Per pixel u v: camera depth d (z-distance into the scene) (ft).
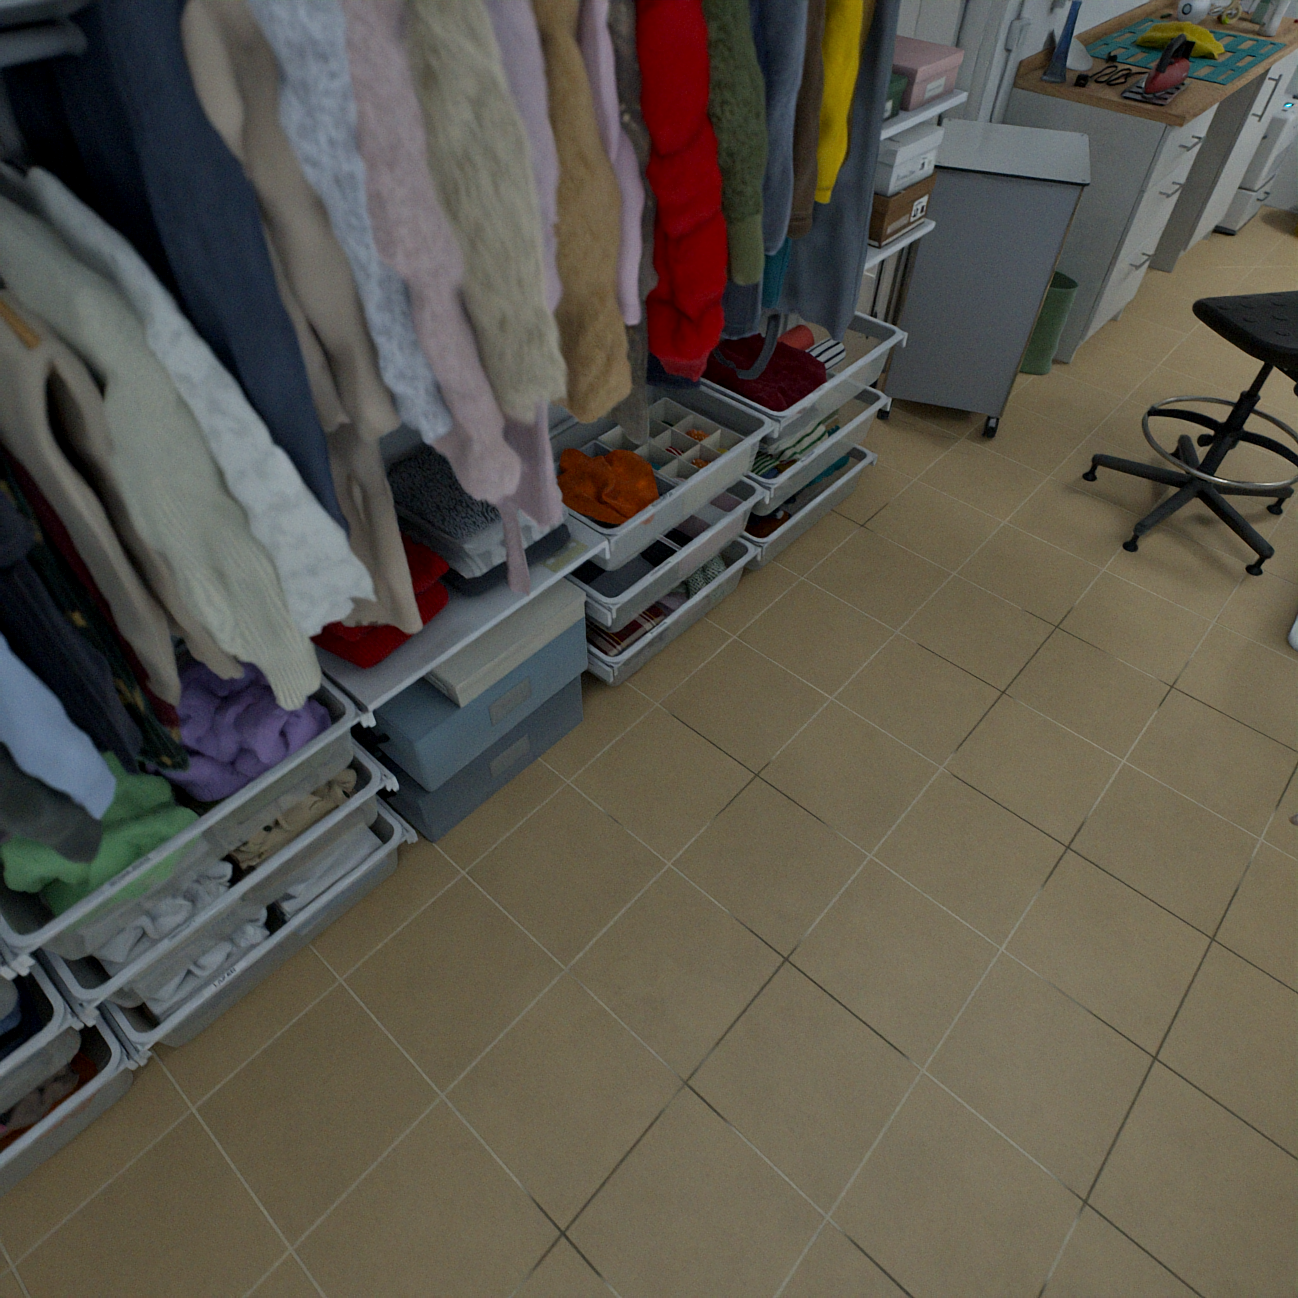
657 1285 4.908
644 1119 5.470
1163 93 9.693
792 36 3.966
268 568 3.417
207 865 5.303
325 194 2.800
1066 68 10.422
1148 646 8.205
